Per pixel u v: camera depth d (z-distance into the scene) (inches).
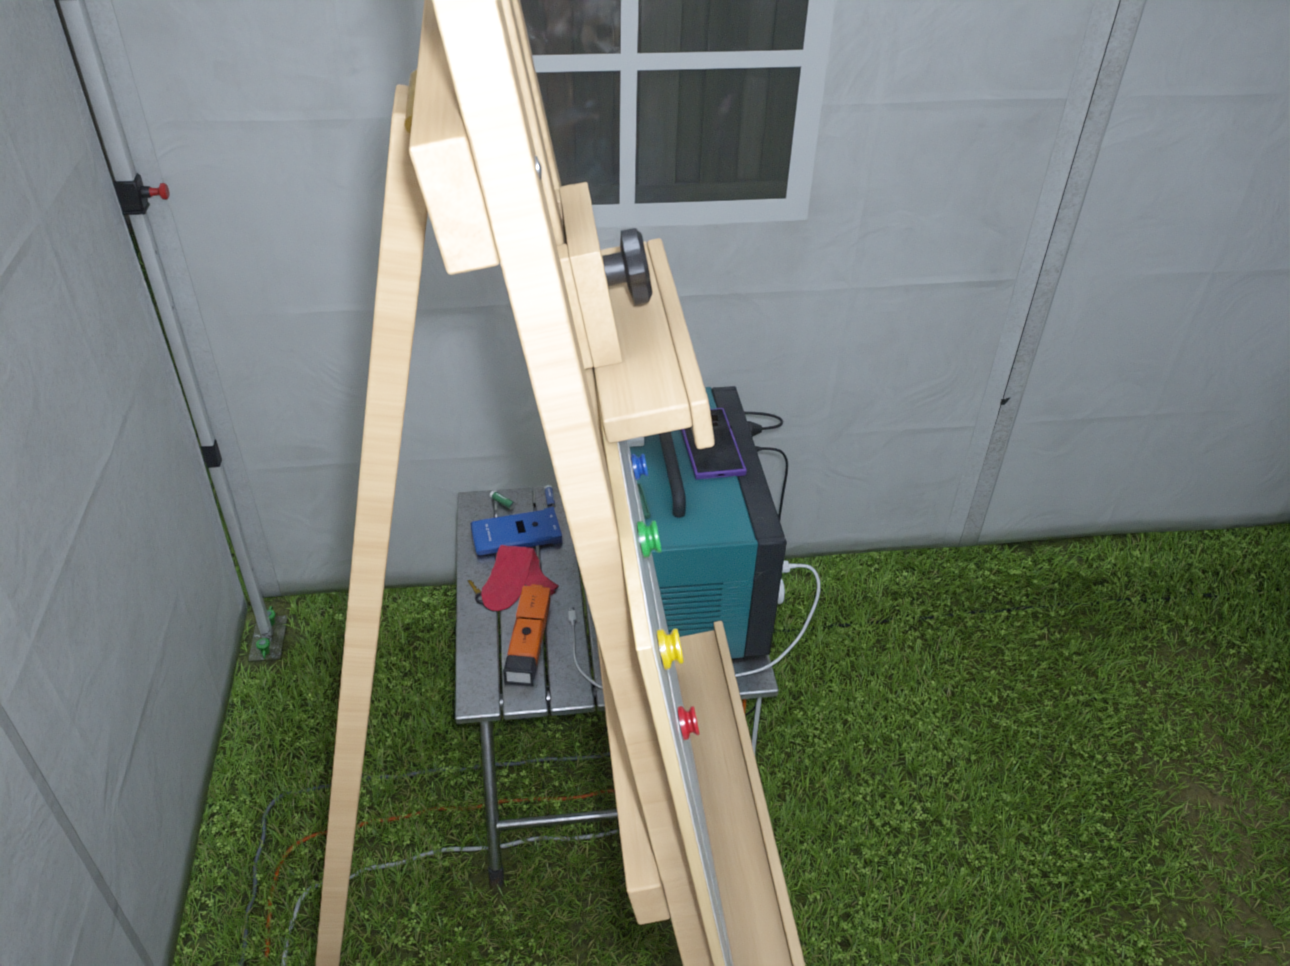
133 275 65.12
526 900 70.44
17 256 49.87
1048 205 72.36
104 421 58.90
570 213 22.92
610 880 72.19
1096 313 78.71
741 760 43.33
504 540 67.70
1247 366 83.82
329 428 76.94
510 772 79.30
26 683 48.07
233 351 71.90
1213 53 66.76
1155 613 92.15
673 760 20.38
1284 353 83.32
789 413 81.23
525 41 24.10
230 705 83.41
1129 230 74.40
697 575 56.47
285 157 63.84
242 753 79.91
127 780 59.02
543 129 25.68
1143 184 72.17
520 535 68.08
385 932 68.50
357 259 68.65
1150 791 78.62
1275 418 87.67
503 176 16.10
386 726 81.28
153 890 61.75
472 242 16.66
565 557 67.60
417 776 78.68
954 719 83.67
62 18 120.98
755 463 60.55
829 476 86.04
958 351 79.54
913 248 73.30
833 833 76.00
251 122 62.27
